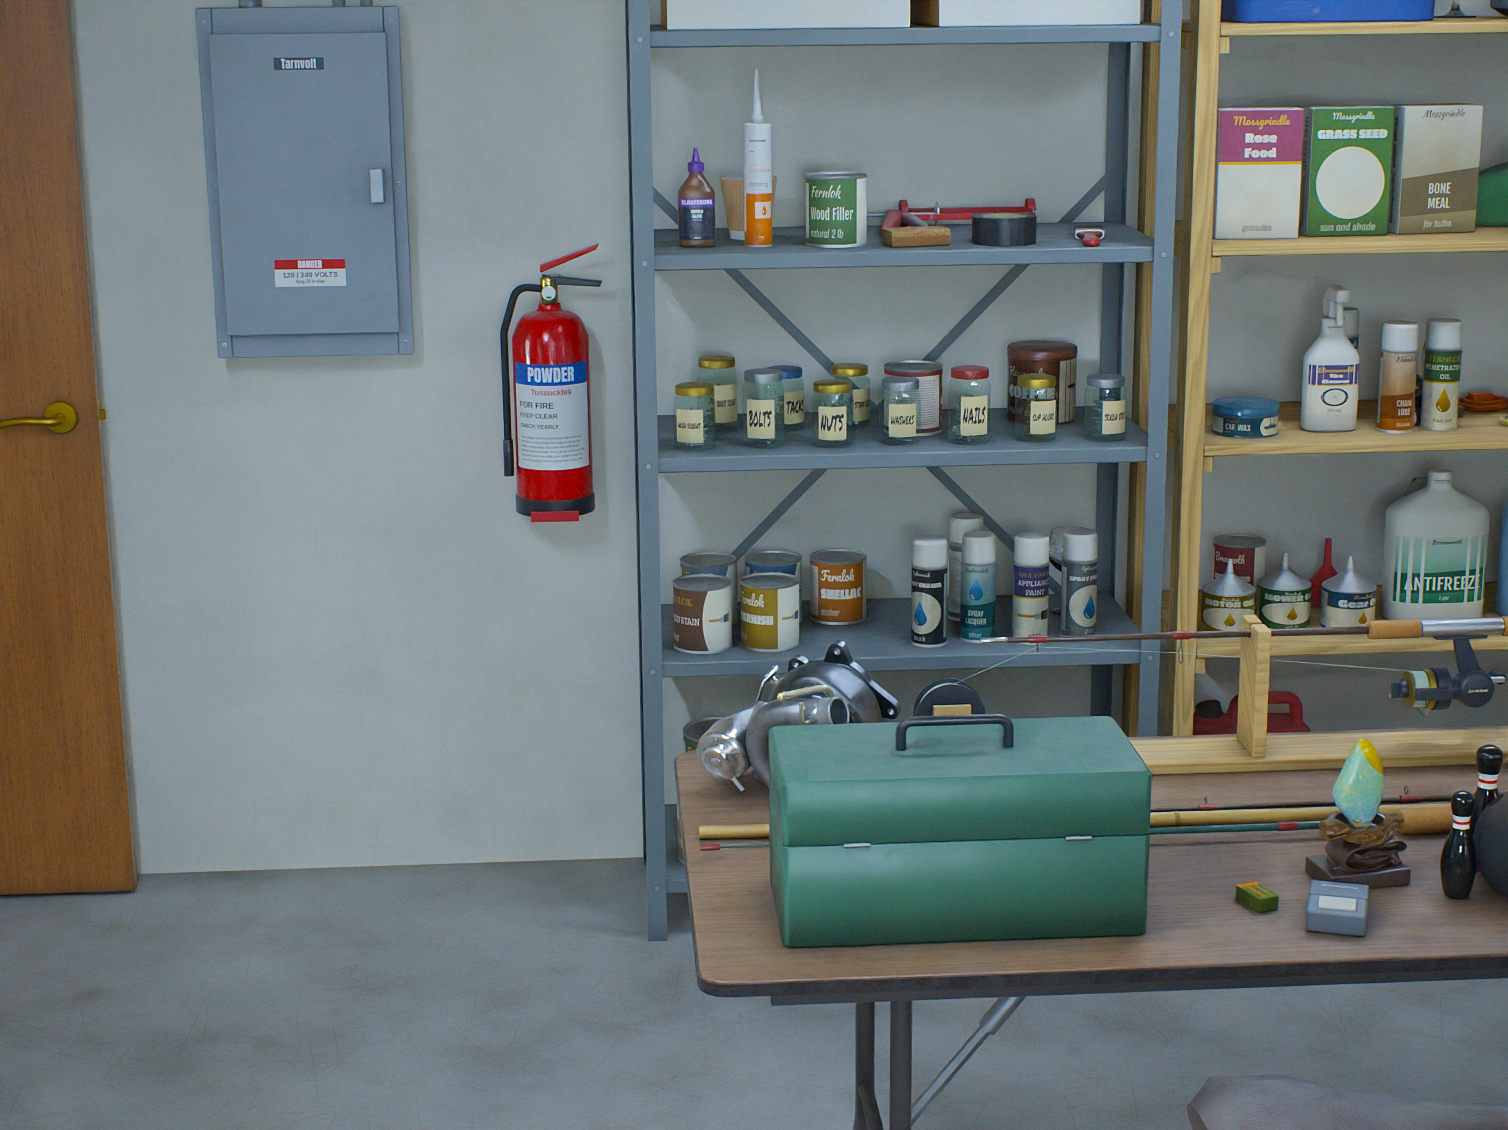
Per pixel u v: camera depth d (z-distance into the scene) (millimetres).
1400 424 4386
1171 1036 4044
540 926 4527
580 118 4497
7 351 4411
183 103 4440
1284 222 4286
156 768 4755
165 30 4406
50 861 4661
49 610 4537
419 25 4435
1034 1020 4109
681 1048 4016
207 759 4757
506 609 4723
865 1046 3126
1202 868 2797
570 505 4509
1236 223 4287
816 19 4098
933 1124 3747
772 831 2697
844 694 2993
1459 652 3149
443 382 4603
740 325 4615
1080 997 4198
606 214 4545
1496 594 4599
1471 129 4317
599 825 4849
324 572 4679
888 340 4642
